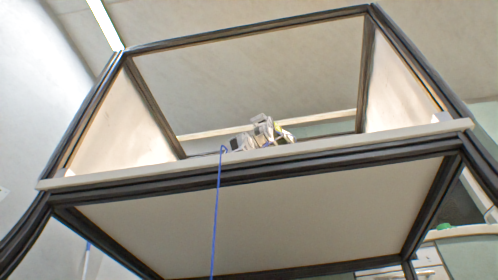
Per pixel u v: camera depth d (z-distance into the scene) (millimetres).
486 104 2442
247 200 877
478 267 1354
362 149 707
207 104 2857
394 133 713
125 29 2270
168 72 2575
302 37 2396
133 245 1068
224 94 2778
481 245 1417
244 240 1073
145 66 2520
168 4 2152
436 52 2549
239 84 2703
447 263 1378
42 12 2031
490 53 2577
